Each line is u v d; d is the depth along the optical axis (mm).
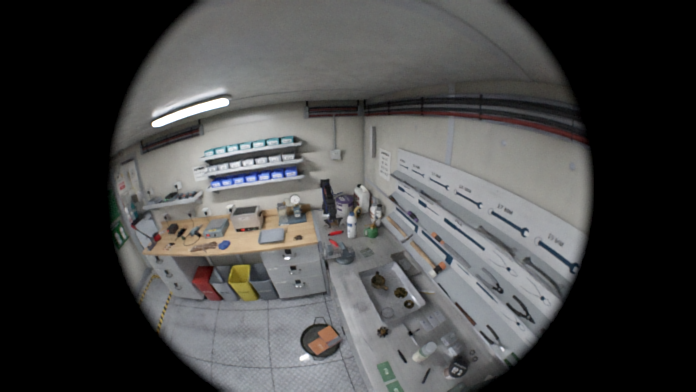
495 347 335
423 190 968
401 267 1150
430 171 933
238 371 733
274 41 285
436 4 145
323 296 1800
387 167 1452
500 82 416
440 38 263
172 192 1359
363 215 1859
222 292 1438
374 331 710
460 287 686
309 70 572
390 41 326
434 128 857
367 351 599
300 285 1641
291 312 1553
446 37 251
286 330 1328
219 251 1228
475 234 652
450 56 353
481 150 596
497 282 474
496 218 540
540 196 352
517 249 416
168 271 1083
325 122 1698
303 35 282
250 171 1633
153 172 1176
